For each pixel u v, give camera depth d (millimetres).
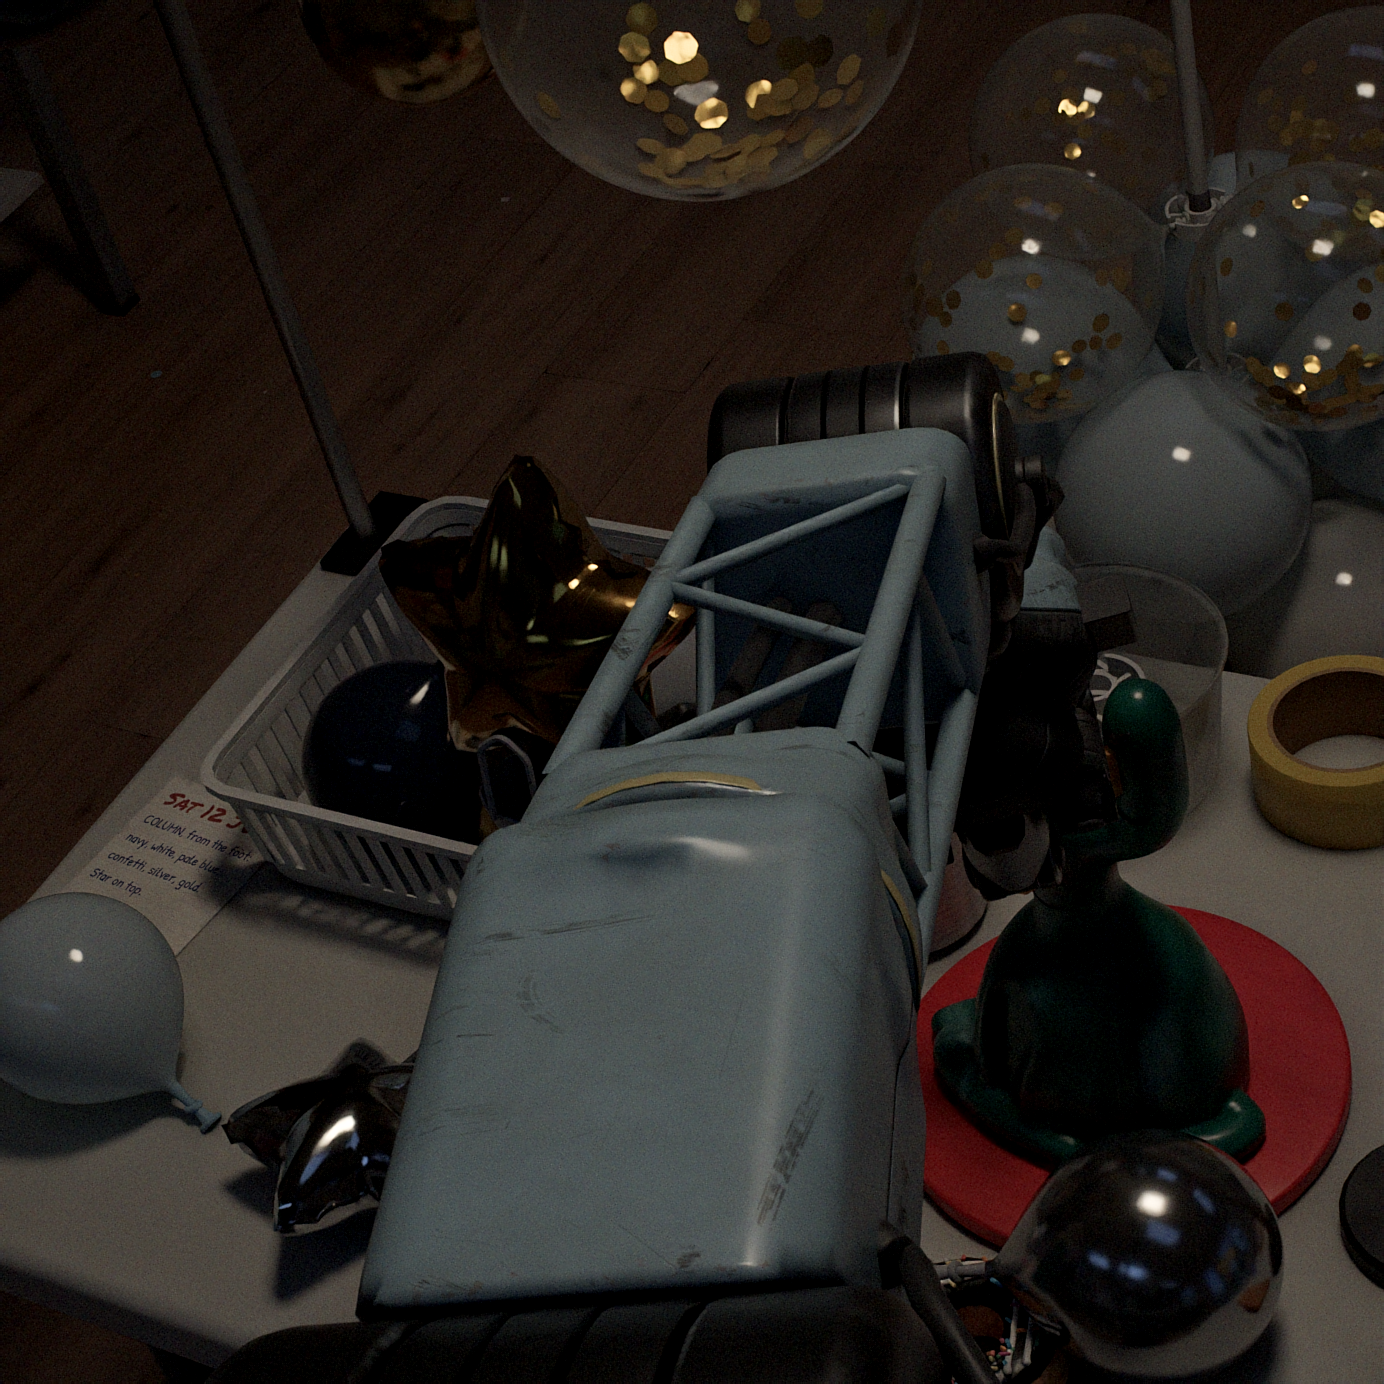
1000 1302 1280
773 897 498
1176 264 2336
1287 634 2219
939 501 712
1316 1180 1335
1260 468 2109
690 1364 398
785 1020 473
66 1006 1462
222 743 1599
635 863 511
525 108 1204
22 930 1482
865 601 739
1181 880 1493
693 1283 431
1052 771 943
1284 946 1445
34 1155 1519
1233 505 2102
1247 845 1502
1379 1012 1401
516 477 1054
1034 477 811
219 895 1639
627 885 509
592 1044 478
